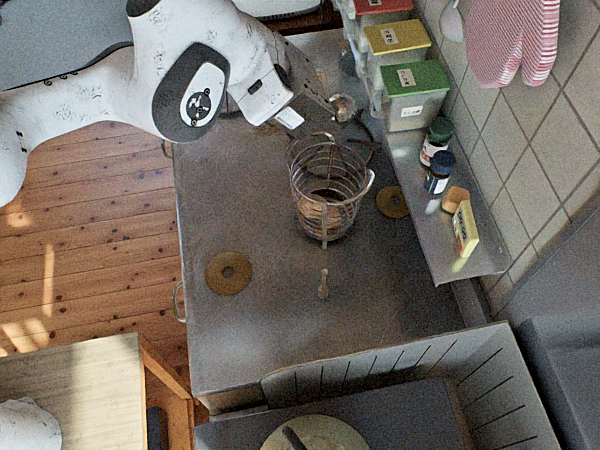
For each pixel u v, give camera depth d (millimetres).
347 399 901
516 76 686
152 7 503
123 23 2618
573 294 638
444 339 809
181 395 1499
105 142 2230
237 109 1252
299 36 1380
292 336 965
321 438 716
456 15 724
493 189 806
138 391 1005
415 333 964
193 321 981
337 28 1529
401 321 976
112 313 1836
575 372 663
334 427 762
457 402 1067
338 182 1054
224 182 1144
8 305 1858
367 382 993
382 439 868
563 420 713
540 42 545
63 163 2176
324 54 1343
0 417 806
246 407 1110
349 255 1048
